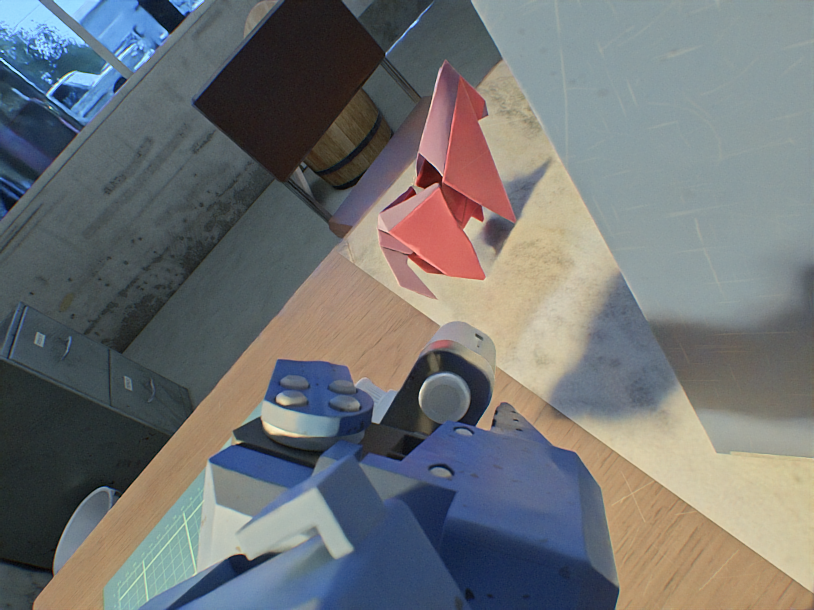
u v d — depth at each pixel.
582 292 0.280
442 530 0.070
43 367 1.463
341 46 1.073
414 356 0.334
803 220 0.089
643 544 0.194
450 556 0.065
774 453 0.179
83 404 1.505
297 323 0.449
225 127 0.974
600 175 0.095
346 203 1.120
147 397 1.797
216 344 2.214
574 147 0.091
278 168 1.041
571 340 0.267
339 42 1.069
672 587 0.181
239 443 0.088
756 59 0.068
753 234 0.095
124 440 1.612
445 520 0.067
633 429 0.221
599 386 0.243
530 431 0.130
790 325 0.115
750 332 0.122
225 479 0.078
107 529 0.448
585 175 0.096
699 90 0.075
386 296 0.391
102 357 1.801
